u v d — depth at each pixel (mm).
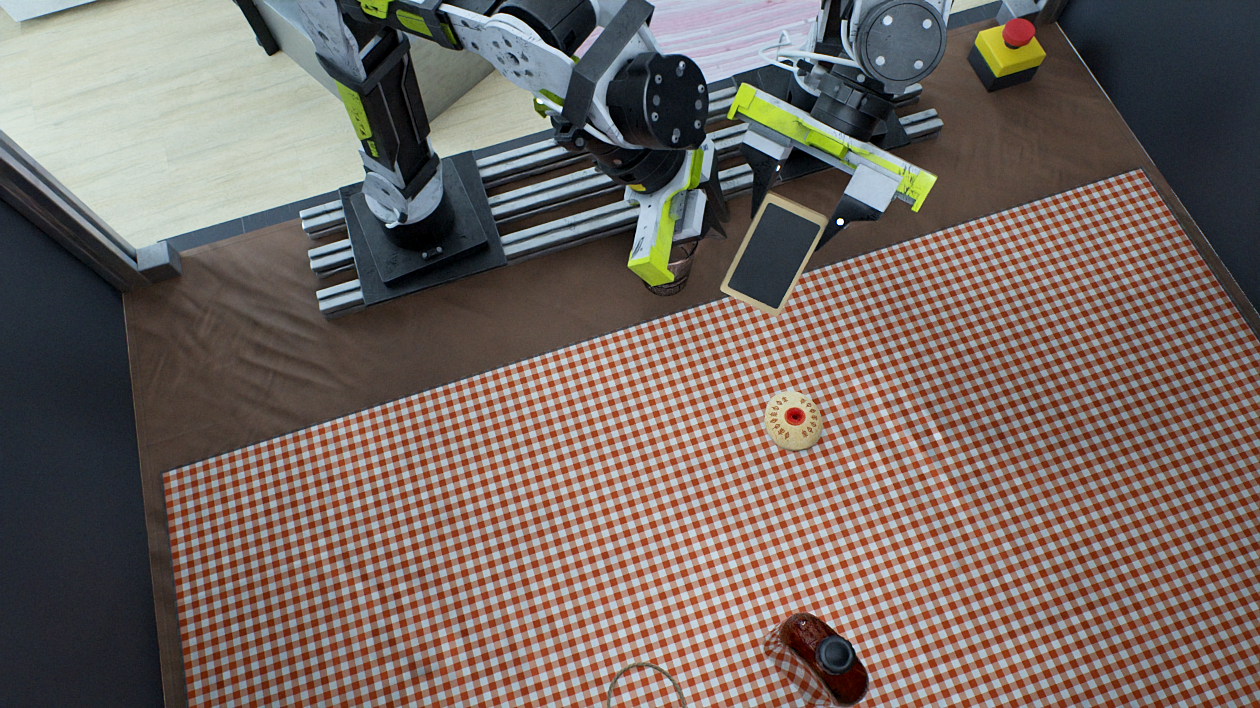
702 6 2441
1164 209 1123
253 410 1056
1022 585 944
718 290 1099
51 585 801
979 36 1185
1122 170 1150
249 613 960
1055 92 1204
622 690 916
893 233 1124
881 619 935
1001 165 1159
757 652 926
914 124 1160
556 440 1027
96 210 2247
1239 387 1025
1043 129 1180
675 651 929
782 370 1053
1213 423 1009
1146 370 1037
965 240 1115
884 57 630
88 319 1018
